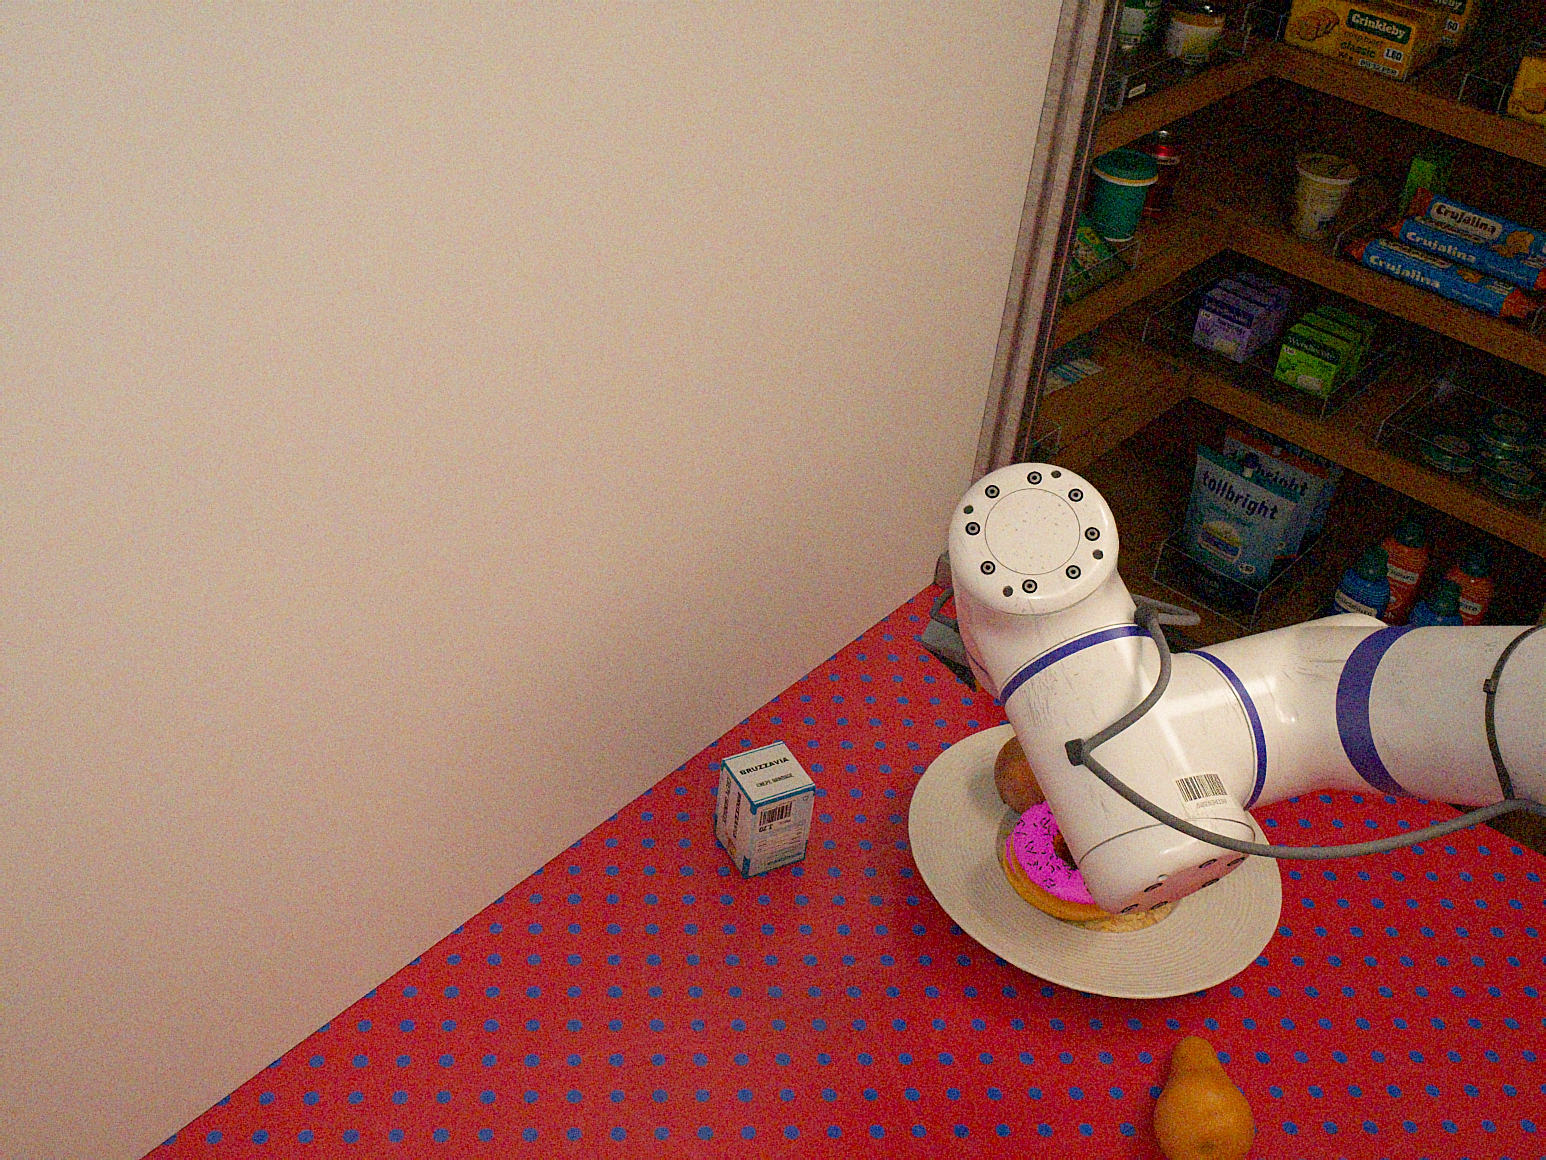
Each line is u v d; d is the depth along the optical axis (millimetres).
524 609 1283
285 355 1002
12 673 943
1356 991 1413
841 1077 1301
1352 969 1432
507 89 1054
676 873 1456
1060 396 2678
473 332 1118
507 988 1343
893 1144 1256
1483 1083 1347
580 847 1471
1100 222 2547
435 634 1213
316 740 1161
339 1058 1277
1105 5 1516
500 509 1213
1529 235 2573
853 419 1552
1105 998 1385
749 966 1381
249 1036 1234
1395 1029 1384
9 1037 1052
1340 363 2708
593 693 1402
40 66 813
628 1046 1308
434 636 1213
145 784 1054
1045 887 1354
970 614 1078
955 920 1377
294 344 1004
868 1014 1352
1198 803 989
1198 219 2647
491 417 1166
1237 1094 1245
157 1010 1147
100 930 1075
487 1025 1312
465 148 1047
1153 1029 1363
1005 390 1736
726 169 1257
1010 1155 1257
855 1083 1297
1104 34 1536
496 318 1130
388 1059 1280
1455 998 1416
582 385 1228
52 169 839
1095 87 1575
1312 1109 1313
